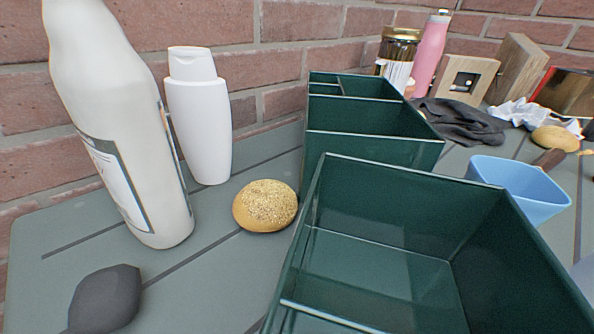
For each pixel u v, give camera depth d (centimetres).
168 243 22.7
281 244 24.6
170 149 19.2
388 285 21.3
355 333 10.1
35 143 26.3
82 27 13.5
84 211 26.6
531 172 21.8
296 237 13.0
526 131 52.7
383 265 23.0
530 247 14.7
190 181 32.0
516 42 60.5
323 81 45.2
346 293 20.5
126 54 15.0
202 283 20.8
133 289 17.9
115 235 24.3
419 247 23.9
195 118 25.5
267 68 42.8
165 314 18.6
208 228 25.8
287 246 24.5
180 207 22.0
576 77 54.7
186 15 30.6
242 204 25.2
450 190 19.5
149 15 28.0
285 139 43.2
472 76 61.6
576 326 11.2
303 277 21.5
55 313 18.1
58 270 20.9
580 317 11.1
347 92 46.1
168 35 30.2
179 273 21.4
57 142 27.5
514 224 16.4
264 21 38.3
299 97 52.2
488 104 67.1
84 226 25.0
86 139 16.9
